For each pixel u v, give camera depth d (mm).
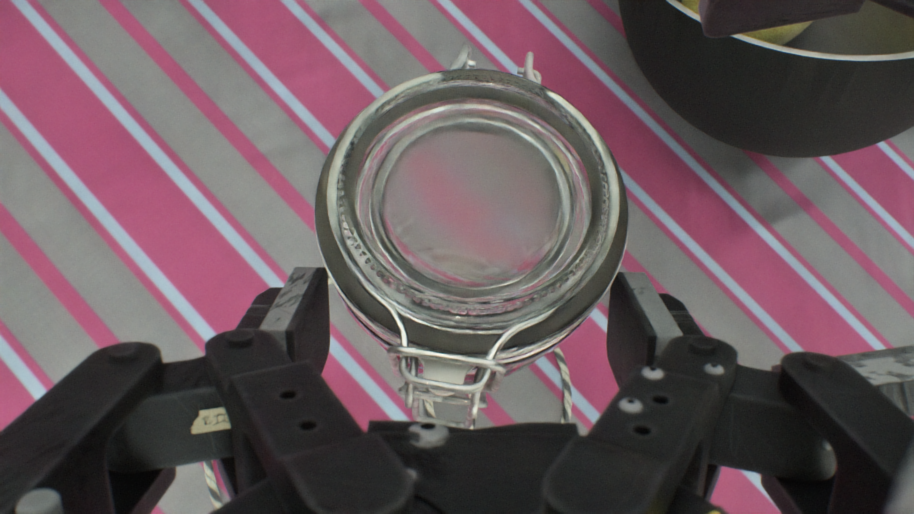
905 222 483
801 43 491
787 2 178
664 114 476
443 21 468
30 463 101
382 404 387
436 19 467
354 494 84
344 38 451
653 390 112
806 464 131
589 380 411
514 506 96
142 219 395
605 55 482
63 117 404
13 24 416
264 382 113
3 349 362
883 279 466
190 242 395
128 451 129
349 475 88
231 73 431
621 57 484
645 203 452
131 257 387
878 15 467
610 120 467
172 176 405
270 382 113
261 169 415
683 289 439
